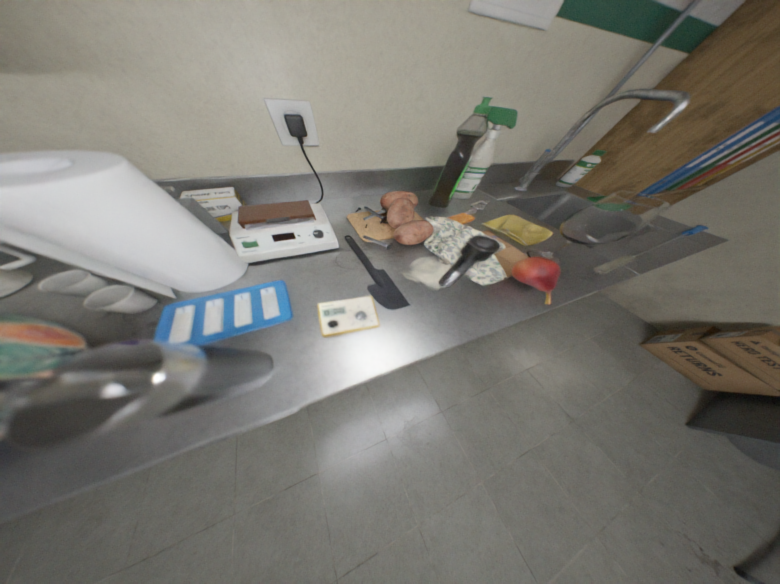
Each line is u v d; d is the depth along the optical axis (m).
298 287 0.305
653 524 0.660
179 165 0.367
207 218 0.336
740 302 0.951
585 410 0.889
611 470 0.750
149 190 0.181
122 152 0.325
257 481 0.669
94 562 0.542
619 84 0.486
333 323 0.240
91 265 0.198
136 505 0.616
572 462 0.759
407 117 0.420
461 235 0.398
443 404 0.869
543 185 0.738
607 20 0.377
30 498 0.145
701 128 0.519
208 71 0.278
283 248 0.324
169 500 0.628
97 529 0.580
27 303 0.256
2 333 0.137
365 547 0.589
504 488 0.697
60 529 0.576
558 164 0.727
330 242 0.348
